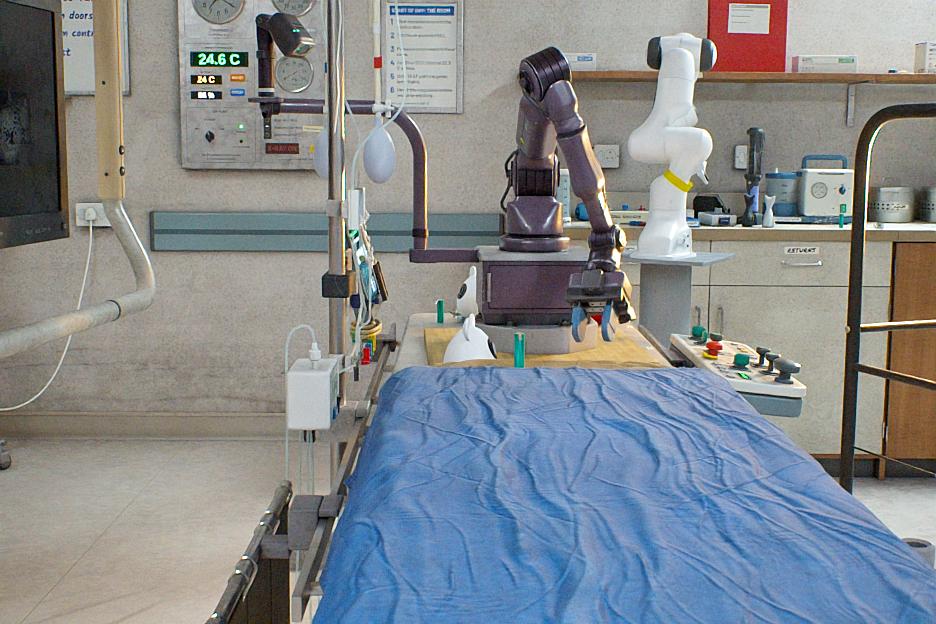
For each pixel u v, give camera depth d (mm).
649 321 3783
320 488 4302
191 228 4865
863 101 4840
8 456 4518
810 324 4362
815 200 4539
